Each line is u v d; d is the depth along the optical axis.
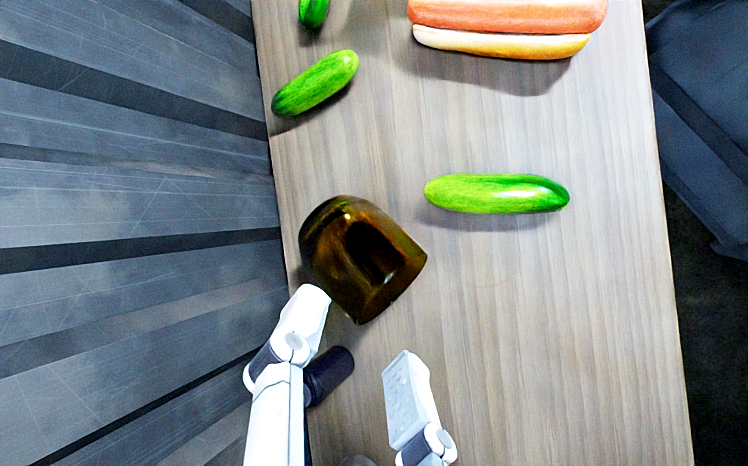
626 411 0.245
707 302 0.950
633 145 0.232
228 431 0.293
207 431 0.285
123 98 0.250
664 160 0.850
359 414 0.339
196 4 0.320
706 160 0.817
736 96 0.714
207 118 0.312
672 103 0.816
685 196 0.849
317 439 0.363
